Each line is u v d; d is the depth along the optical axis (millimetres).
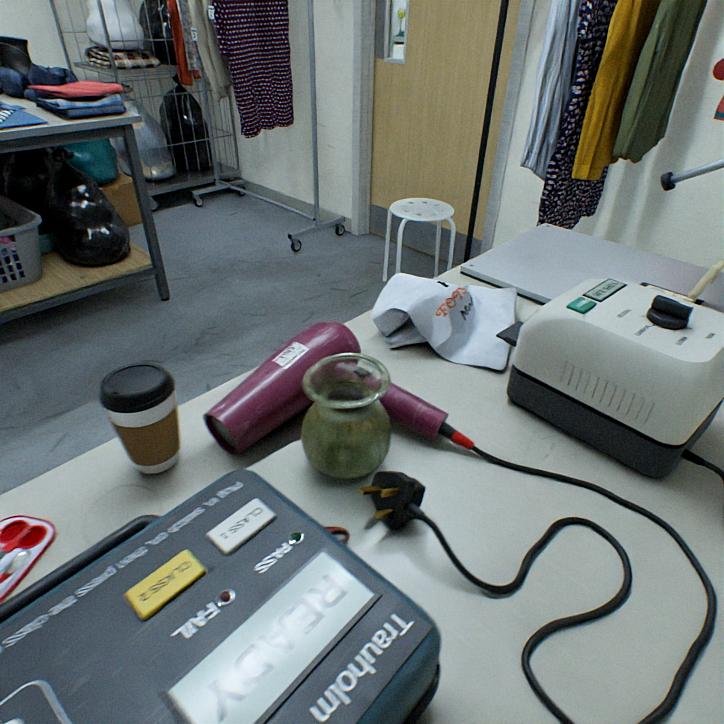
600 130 1774
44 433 1873
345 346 614
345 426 492
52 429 1891
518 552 473
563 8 1647
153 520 419
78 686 294
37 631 318
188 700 287
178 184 3731
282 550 364
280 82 3172
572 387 563
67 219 2384
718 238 2058
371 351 732
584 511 513
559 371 568
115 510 503
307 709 286
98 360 2240
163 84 4097
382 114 3025
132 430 491
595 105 1691
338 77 3047
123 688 293
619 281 615
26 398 2028
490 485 537
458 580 450
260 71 3056
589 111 1702
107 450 567
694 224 2095
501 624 420
